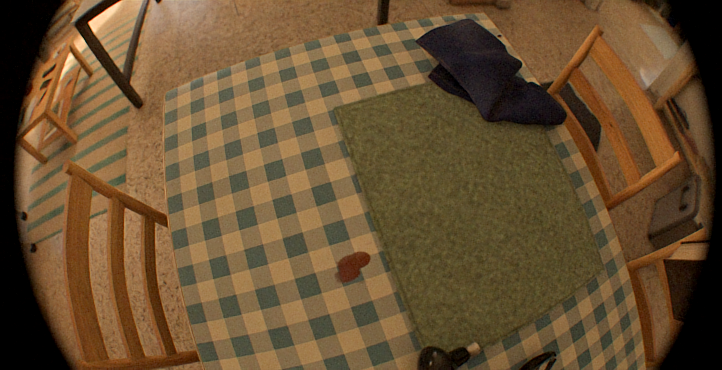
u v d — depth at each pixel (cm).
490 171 56.9
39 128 150.2
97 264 116.2
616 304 46.4
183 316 111.7
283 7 182.5
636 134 153.5
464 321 46.7
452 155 57.9
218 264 49.8
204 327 45.3
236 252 50.8
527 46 174.9
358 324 46.9
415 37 70.2
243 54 165.7
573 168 58.1
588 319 45.8
